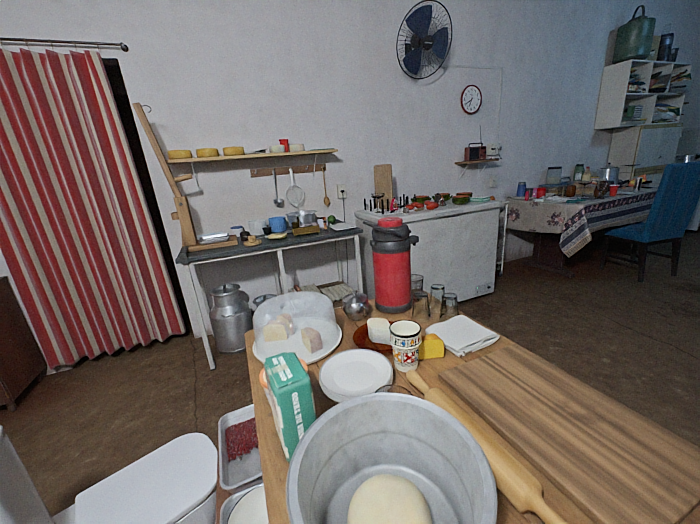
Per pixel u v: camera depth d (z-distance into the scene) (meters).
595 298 2.734
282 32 2.282
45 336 2.156
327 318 1.140
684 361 1.877
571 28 3.274
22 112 1.815
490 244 2.713
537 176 3.654
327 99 2.526
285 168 2.528
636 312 2.456
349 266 3.011
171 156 2.070
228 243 2.108
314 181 2.662
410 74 2.737
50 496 1.377
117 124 1.987
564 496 0.495
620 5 3.448
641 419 0.597
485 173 3.347
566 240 2.876
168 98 2.128
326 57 2.440
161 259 2.321
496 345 0.896
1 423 1.839
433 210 2.433
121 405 1.905
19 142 1.880
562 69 3.373
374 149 2.793
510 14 2.957
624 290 2.836
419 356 0.858
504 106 3.210
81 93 1.885
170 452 1.103
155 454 1.100
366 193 2.877
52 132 1.883
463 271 2.675
